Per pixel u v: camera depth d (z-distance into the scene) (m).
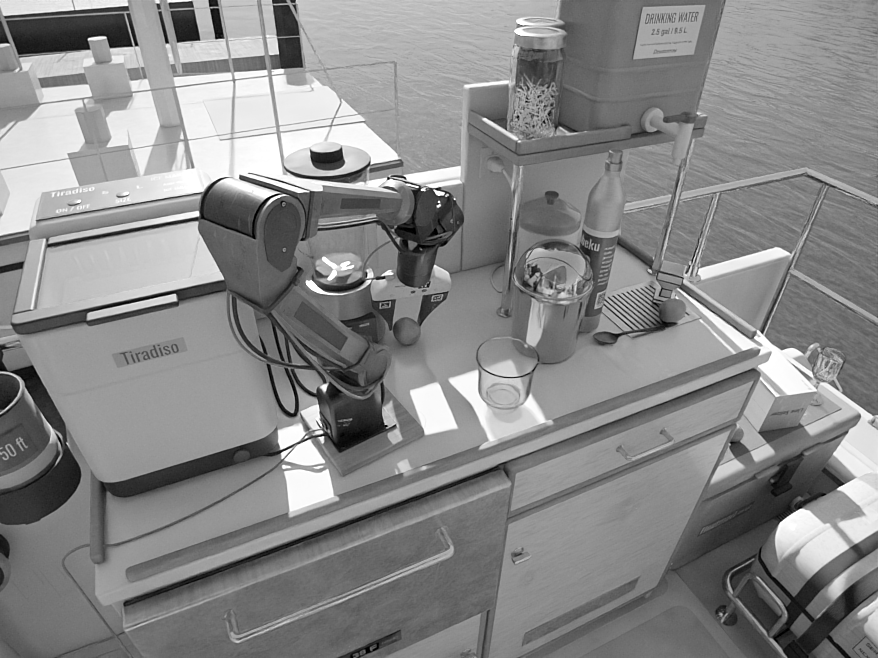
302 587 0.765
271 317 0.564
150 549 0.698
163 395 0.676
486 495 0.831
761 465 1.445
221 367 0.689
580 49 0.932
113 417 0.663
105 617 1.421
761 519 1.730
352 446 0.816
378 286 0.887
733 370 1.005
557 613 1.299
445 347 1.022
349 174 0.807
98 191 0.772
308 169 0.809
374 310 0.976
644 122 0.976
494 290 1.170
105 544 0.693
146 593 0.700
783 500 1.714
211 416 0.723
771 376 1.496
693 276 1.702
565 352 0.980
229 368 0.694
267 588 0.733
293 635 0.825
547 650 1.473
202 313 0.638
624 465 1.016
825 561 1.283
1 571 1.116
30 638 1.350
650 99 0.966
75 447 1.111
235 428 0.751
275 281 0.550
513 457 0.856
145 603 0.687
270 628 0.714
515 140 0.901
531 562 1.081
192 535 0.716
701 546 1.617
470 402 0.914
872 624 1.182
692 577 1.639
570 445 0.901
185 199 0.765
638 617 1.547
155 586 0.682
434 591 0.932
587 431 0.929
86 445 0.673
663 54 0.923
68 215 0.719
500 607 1.140
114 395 0.647
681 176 1.097
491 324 1.079
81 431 0.658
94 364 0.616
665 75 0.951
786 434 1.517
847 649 1.233
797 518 1.373
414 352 1.010
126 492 0.738
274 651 0.828
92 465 0.699
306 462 0.812
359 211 0.648
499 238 1.215
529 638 1.305
